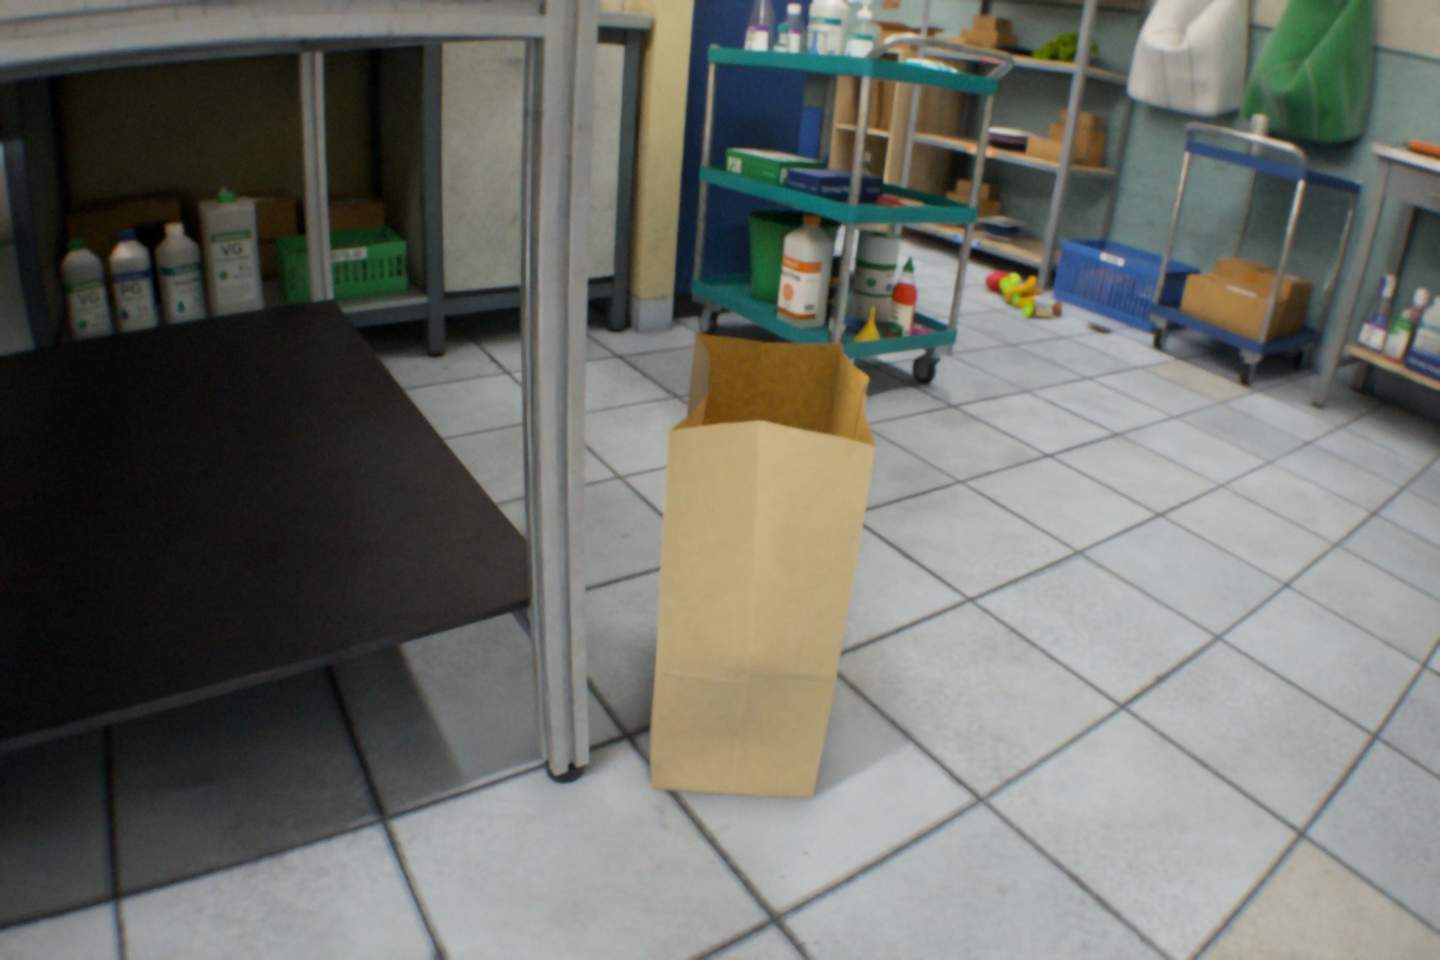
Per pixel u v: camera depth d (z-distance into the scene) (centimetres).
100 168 190.5
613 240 222.0
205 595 76.9
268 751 89.0
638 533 141.1
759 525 78.9
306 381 127.9
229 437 108.2
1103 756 101.0
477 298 207.7
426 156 184.5
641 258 227.1
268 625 74.3
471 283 204.6
